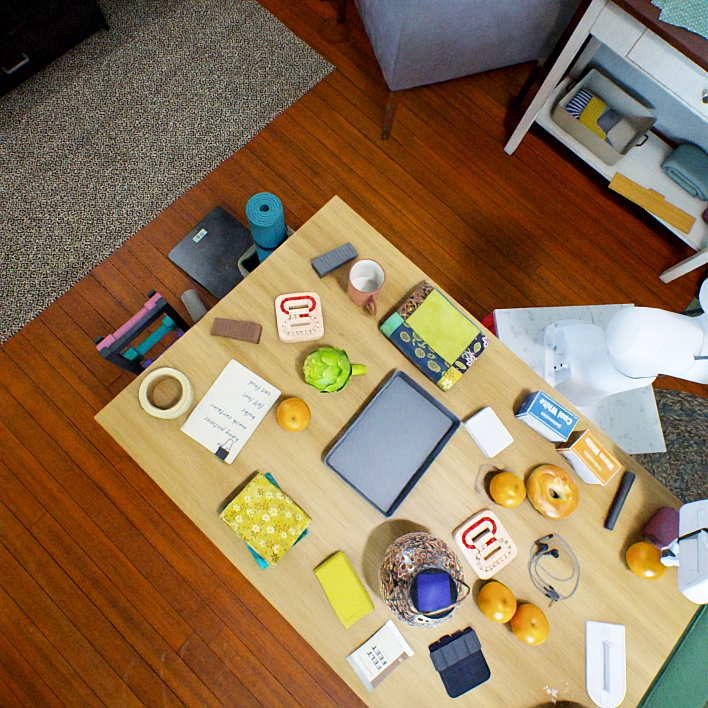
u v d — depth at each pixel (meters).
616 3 1.341
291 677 1.540
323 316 1.063
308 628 0.912
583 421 1.046
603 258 1.980
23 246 1.819
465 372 1.054
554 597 0.949
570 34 1.901
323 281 1.083
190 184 1.928
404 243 1.935
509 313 1.194
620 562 0.980
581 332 1.109
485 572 0.940
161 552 1.602
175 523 1.626
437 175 2.022
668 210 1.840
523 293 1.917
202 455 0.975
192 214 1.902
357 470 0.984
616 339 0.825
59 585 1.559
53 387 1.707
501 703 0.904
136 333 1.169
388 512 0.963
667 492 1.021
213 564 1.604
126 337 1.153
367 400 1.024
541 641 0.881
